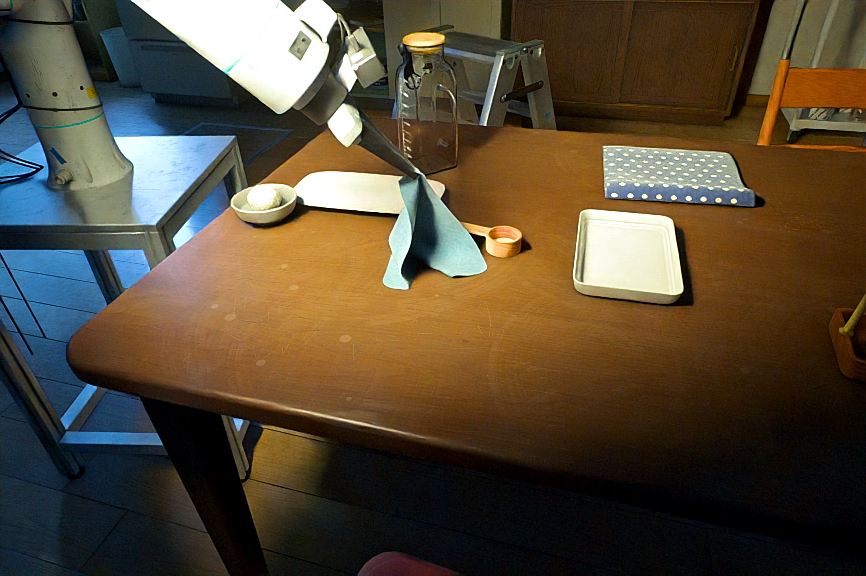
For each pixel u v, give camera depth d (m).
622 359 0.651
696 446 0.550
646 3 3.058
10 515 1.369
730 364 0.639
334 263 0.834
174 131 3.506
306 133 3.409
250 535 0.987
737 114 3.453
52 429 1.349
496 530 1.300
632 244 0.846
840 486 0.510
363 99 3.711
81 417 1.453
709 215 0.916
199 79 3.711
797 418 0.574
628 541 1.269
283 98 0.631
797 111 2.905
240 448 1.383
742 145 1.144
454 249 0.835
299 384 0.634
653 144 1.162
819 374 0.623
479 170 1.084
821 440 0.551
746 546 1.252
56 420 1.362
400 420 0.587
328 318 0.729
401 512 1.344
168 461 1.484
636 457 0.542
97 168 1.130
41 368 1.790
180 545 1.293
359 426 0.586
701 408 0.588
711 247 0.838
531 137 1.213
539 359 0.655
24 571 1.255
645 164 1.069
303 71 0.618
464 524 1.315
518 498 1.365
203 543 1.296
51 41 1.004
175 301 0.769
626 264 0.803
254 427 1.569
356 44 0.633
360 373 0.645
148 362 0.671
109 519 1.352
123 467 1.473
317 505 1.366
